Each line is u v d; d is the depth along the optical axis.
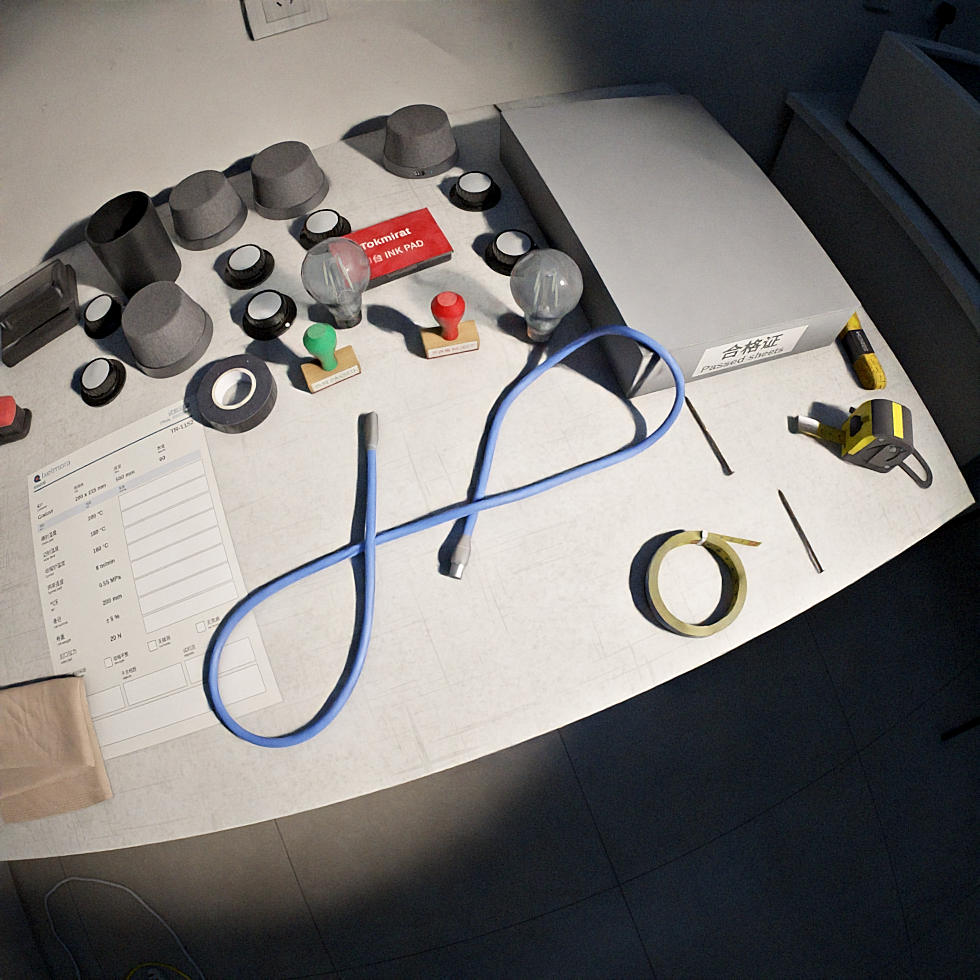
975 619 1.174
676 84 0.769
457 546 0.482
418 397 0.548
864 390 0.542
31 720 0.430
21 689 0.437
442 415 0.540
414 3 0.556
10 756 0.415
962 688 1.112
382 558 0.493
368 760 0.433
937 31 0.661
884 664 1.158
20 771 0.413
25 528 0.511
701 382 0.547
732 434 0.526
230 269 0.592
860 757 1.082
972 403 0.701
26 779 0.409
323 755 0.435
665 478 0.512
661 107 0.614
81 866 1.026
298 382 0.558
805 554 0.481
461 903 1.023
